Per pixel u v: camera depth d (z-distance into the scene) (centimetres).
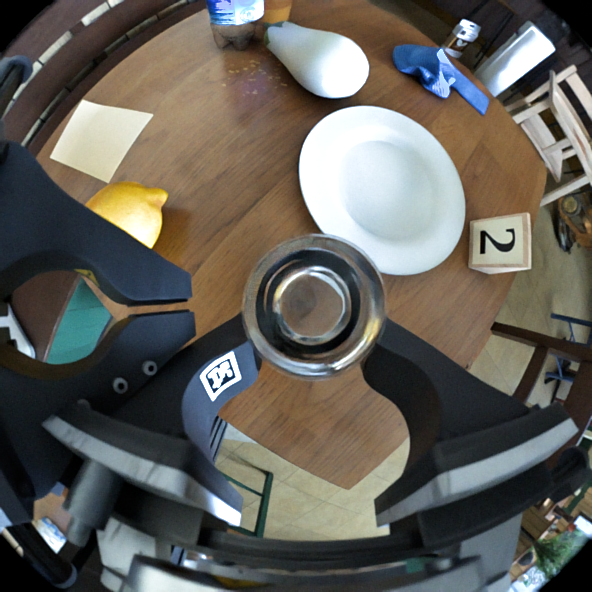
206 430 6.3
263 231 20.5
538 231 109.1
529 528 83.6
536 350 37.8
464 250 22.4
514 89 101.5
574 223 81.2
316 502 100.8
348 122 18.9
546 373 115.4
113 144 18.3
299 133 20.4
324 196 19.0
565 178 115.2
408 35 20.9
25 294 43.0
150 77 18.2
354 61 13.7
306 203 18.7
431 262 20.0
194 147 19.5
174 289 6.6
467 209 22.4
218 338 7.7
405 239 20.6
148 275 5.8
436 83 19.1
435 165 20.1
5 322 38.1
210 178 19.8
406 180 21.0
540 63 60.4
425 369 5.9
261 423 21.1
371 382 8.1
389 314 21.8
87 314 63.2
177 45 18.1
